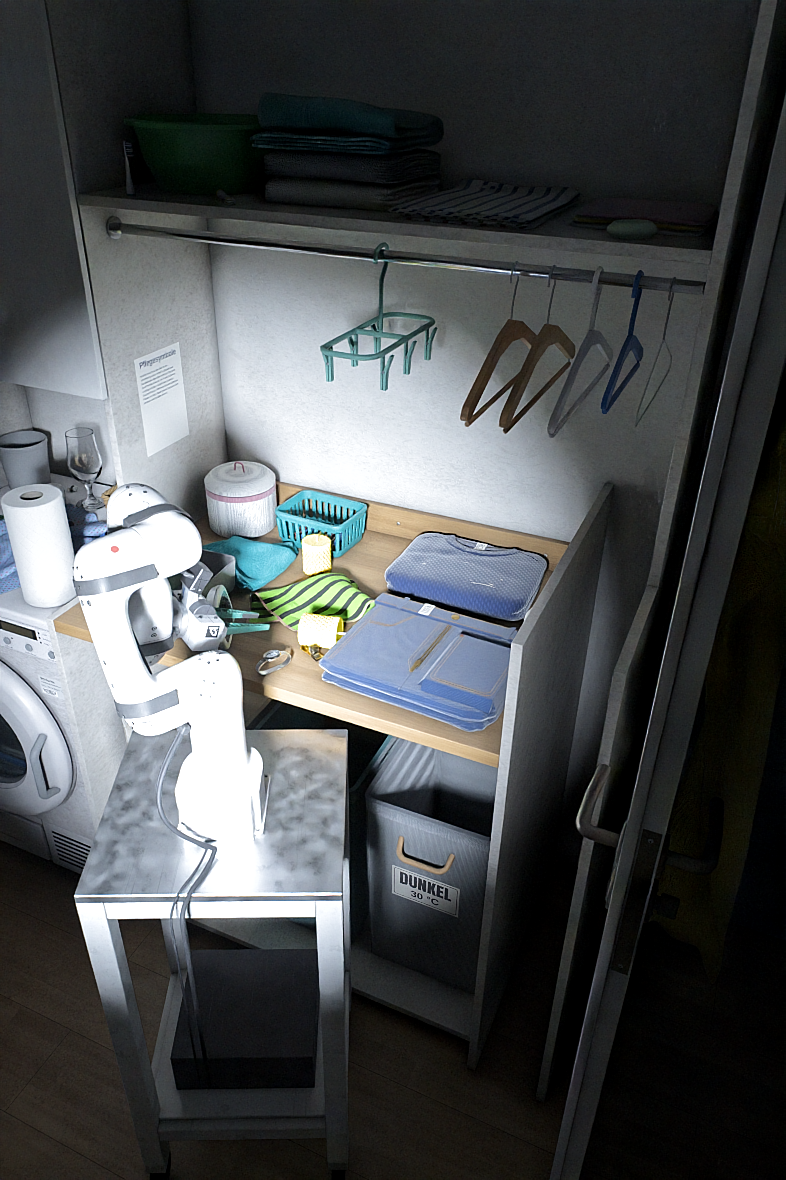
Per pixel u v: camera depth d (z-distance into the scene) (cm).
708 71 138.4
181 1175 167.0
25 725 191.2
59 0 140.2
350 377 190.9
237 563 186.6
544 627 140.9
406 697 147.1
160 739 149.5
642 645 139.5
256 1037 157.4
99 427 228.5
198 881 123.0
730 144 141.9
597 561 180.8
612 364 166.4
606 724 127.9
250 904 123.5
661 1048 190.1
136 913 123.9
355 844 185.6
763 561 108.2
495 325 172.1
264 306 191.3
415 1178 167.2
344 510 201.7
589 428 174.2
